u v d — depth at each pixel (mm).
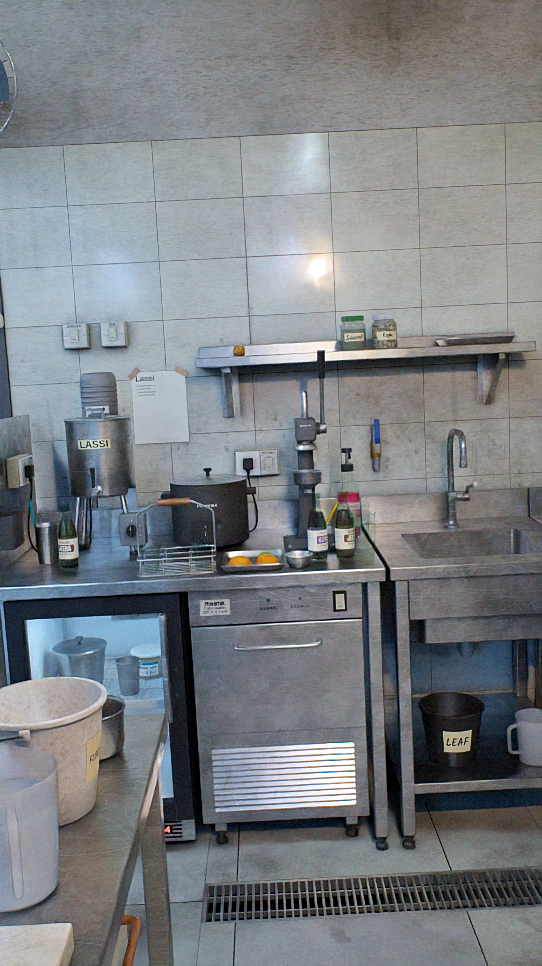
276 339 3017
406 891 2354
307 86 2911
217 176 2945
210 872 2467
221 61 2898
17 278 2982
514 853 2485
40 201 2950
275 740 2527
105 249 2972
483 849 2513
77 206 2953
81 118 2917
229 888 2405
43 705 1216
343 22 2886
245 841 2620
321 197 2957
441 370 3036
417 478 3084
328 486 3084
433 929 2172
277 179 2948
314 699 2492
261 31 2887
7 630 2461
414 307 3008
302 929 2197
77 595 2409
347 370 3033
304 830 2665
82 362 3020
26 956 815
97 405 2759
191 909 2302
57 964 804
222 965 2079
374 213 2966
